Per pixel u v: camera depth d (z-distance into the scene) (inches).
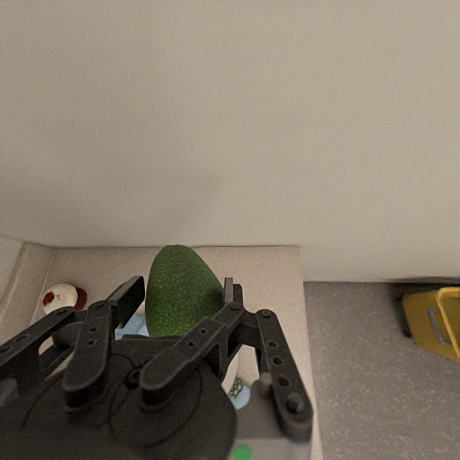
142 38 3.95
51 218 12.84
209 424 2.72
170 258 6.80
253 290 17.74
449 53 4.28
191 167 7.72
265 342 3.94
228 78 4.59
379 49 4.13
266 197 9.96
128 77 4.61
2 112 5.64
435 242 17.29
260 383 3.25
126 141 6.46
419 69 4.50
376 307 48.56
